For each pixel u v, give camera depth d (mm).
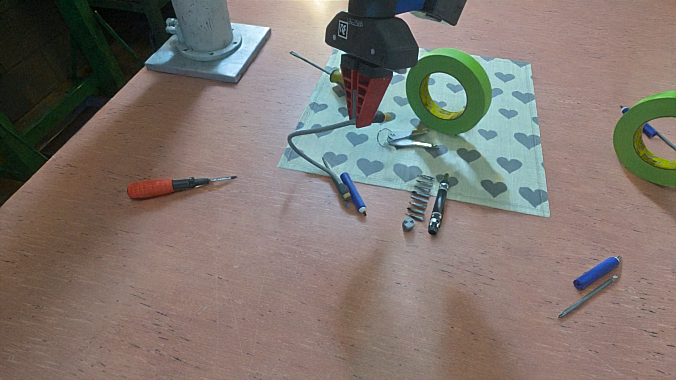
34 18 1792
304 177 567
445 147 606
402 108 668
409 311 436
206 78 724
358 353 407
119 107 671
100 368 397
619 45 805
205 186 556
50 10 1859
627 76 733
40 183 559
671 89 707
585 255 483
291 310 437
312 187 555
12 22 1702
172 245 492
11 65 1733
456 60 531
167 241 496
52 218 519
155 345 412
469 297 447
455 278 463
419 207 532
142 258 480
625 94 697
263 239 498
